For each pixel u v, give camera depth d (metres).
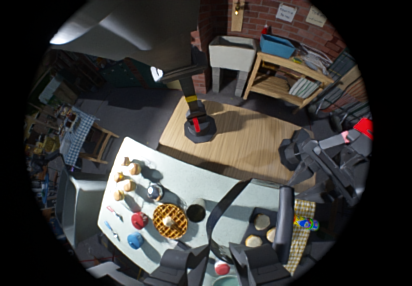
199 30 0.662
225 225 0.294
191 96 0.306
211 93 1.535
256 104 1.331
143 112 1.630
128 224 0.330
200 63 0.122
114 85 2.145
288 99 1.010
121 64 1.314
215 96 1.497
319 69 0.517
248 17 0.641
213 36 1.023
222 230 0.287
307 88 0.664
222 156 0.498
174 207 0.336
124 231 0.314
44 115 3.000
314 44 0.500
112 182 0.431
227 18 0.734
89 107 2.435
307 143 0.108
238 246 0.055
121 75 1.652
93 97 2.694
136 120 1.587
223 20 0.772
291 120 1.137
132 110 1.722
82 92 3.786
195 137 0.553
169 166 0.424
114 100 2.074
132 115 1.663
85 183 0.432
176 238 0.292
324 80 0.517
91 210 0.378
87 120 0.866
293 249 0.176
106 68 1.427
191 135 0.561
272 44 0.565
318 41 0.443
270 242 0.218
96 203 0.431
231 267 0.205
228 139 0.528
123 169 0.452
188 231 0.302
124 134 1.519
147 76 1.463
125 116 1.699
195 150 0.533
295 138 0.425
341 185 0.059
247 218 0.290
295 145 0.370
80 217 0.288
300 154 0.347
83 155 0.957
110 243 0.779
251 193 0.327
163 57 0.061
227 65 0.950
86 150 1.605
